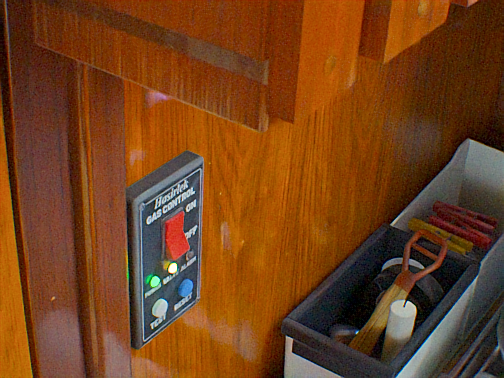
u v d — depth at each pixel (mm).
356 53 407
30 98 470
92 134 507
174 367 720
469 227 982
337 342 812
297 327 827
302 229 824
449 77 1002
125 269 581
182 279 648
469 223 997
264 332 837
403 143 955
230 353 794
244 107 394
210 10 382
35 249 517
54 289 544
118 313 592
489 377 841
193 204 624
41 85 473
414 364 848
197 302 675
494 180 1097
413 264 947
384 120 891
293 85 374
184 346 721
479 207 1126
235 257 738
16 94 460
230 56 386
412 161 997
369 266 954
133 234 581
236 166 688
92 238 543
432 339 871
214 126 643
